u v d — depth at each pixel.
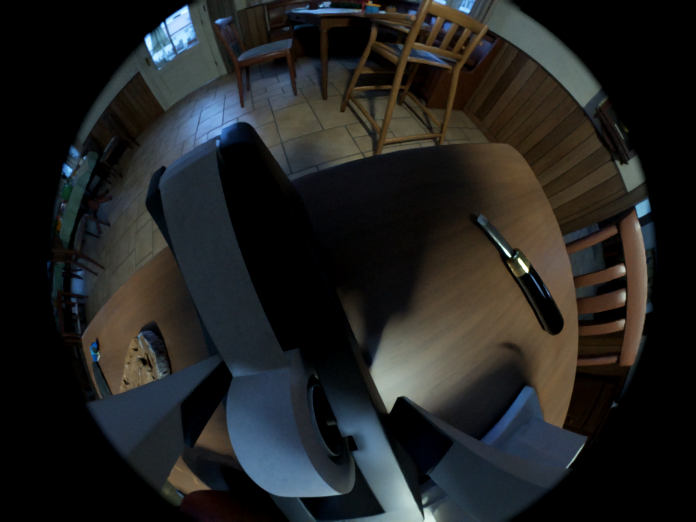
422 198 0.105
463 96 1.015
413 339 0.089
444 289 0.095
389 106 0.649
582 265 1.071
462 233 0.103
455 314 0.093
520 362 0.090
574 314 0.103
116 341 0.061
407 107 1.119
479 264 0.100
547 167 0.734
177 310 0.080
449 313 0.093
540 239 0.111
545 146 0.660
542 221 0.116
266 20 0.618
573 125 0.320
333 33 1.006
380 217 0.100
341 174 0.103
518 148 0.910
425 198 0.105
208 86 1.130
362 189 0.102
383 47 0.461
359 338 0.087
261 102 1.041
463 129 1.137
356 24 0.462
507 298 0.098
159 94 0.725
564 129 0.417
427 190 0.106
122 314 0.069
